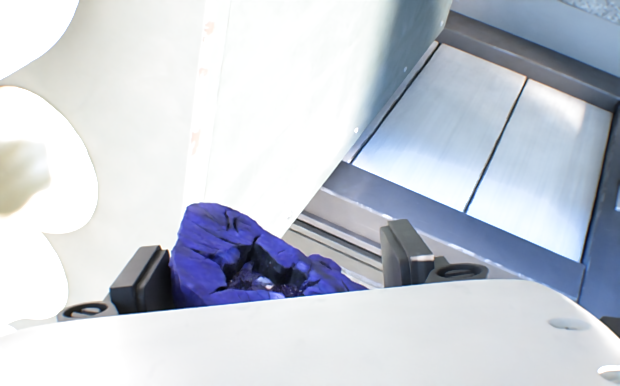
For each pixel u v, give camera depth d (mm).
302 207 618
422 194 724
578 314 105
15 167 349
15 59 291
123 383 89
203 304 175
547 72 939
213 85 326
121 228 384
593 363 86
